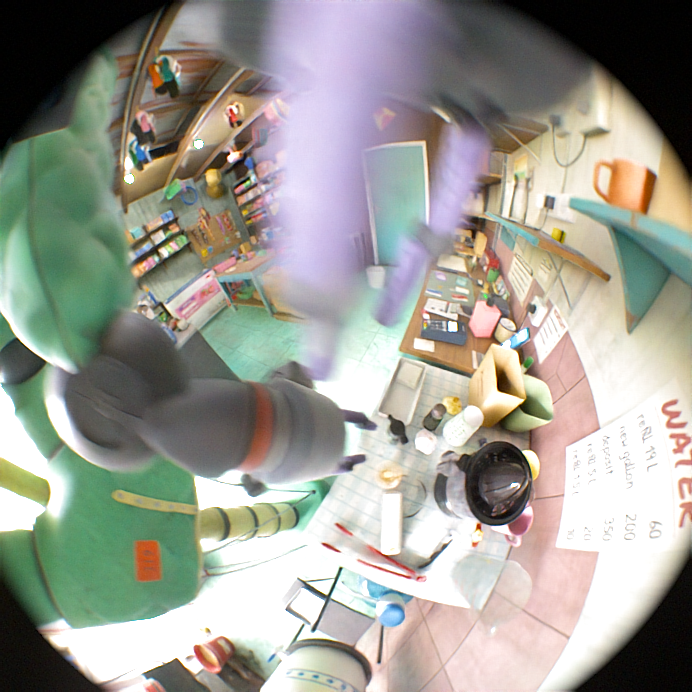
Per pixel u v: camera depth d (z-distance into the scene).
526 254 0.462
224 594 0.470
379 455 0.417
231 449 0.067
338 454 0.128
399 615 0.190
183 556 0.129
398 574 0.209
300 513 0.774
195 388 0.074
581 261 0.114
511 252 0.632
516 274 0.586
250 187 2.291
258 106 0.571
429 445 0.368
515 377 0.310
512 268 0.632
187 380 0.072
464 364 0.527
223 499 0.989
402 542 0.269
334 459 0.126
